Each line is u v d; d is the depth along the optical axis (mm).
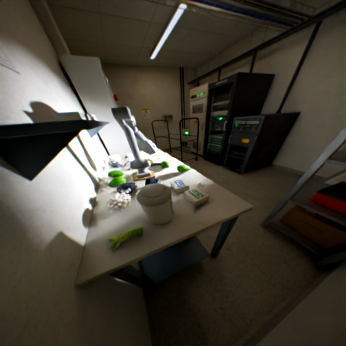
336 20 1188
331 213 690
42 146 243
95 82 1047
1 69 322
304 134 1695
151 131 3503
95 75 1022
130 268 442
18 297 174
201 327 622
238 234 1078
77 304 262
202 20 1487
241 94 1701
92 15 1289
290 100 1695
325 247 819
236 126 1781
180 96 3243
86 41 1680
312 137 1636
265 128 1535
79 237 356
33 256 215
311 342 369
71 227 340
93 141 1024
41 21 900
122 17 1344
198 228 383
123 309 430
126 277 423
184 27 1578
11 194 221
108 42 1743
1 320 150
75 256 311
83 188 505
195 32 1691
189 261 784
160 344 585
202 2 896
